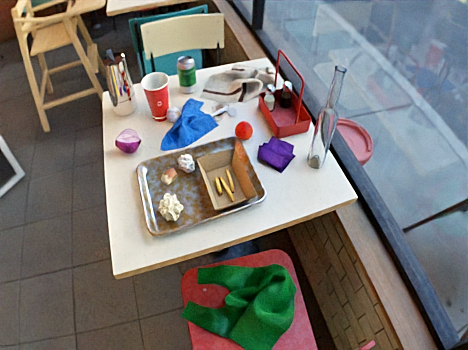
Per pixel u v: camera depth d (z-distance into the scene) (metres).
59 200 1.678
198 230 0.773
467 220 1.663
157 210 0.803
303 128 0.975
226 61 2.115
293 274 1.003
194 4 2.864
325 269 1.227
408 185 1.821
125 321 1.299
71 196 1.699
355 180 1.061
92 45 2.143
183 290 0.959
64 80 2.405
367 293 0.937
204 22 1.393
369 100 2.325
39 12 2.901
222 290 0.965
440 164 1.942
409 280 0.837
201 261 1.478
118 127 0.990
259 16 1.643
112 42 2.781
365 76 2.531
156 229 0.768
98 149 1.928
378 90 2.417
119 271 0.696
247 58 1.581
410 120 2.208
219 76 1.137
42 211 1.623
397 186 1.815
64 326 1.253
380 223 0.956
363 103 2.297
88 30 2.914
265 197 0.812
